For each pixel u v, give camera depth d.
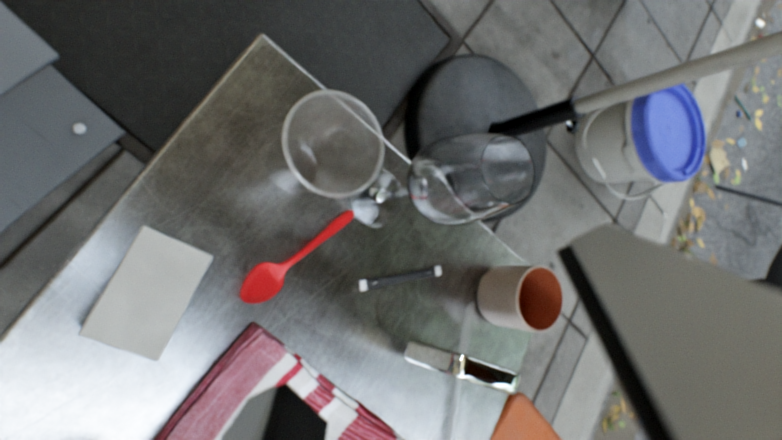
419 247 0.614
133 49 0.958
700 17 2.114
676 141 1.496
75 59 0.906
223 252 0.492
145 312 0.426
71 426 0.416
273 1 1.116
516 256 0.697
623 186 1.728
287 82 0.542
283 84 0.540
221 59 1.044
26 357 0.404
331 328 0.544
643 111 1.388
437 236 0.629
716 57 0.830
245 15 1.080
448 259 0.635
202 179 0.487
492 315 0.628
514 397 0.965
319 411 0.517
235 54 1.061
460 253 0.646
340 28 1.200
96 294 0.433
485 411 0.644
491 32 1.465
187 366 0.466
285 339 0.517
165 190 0.469
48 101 0.869
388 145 0.603
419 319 0.604
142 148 0.952
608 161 1.527
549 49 1.593
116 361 0.437
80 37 0.913
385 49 1.262
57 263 0.867
